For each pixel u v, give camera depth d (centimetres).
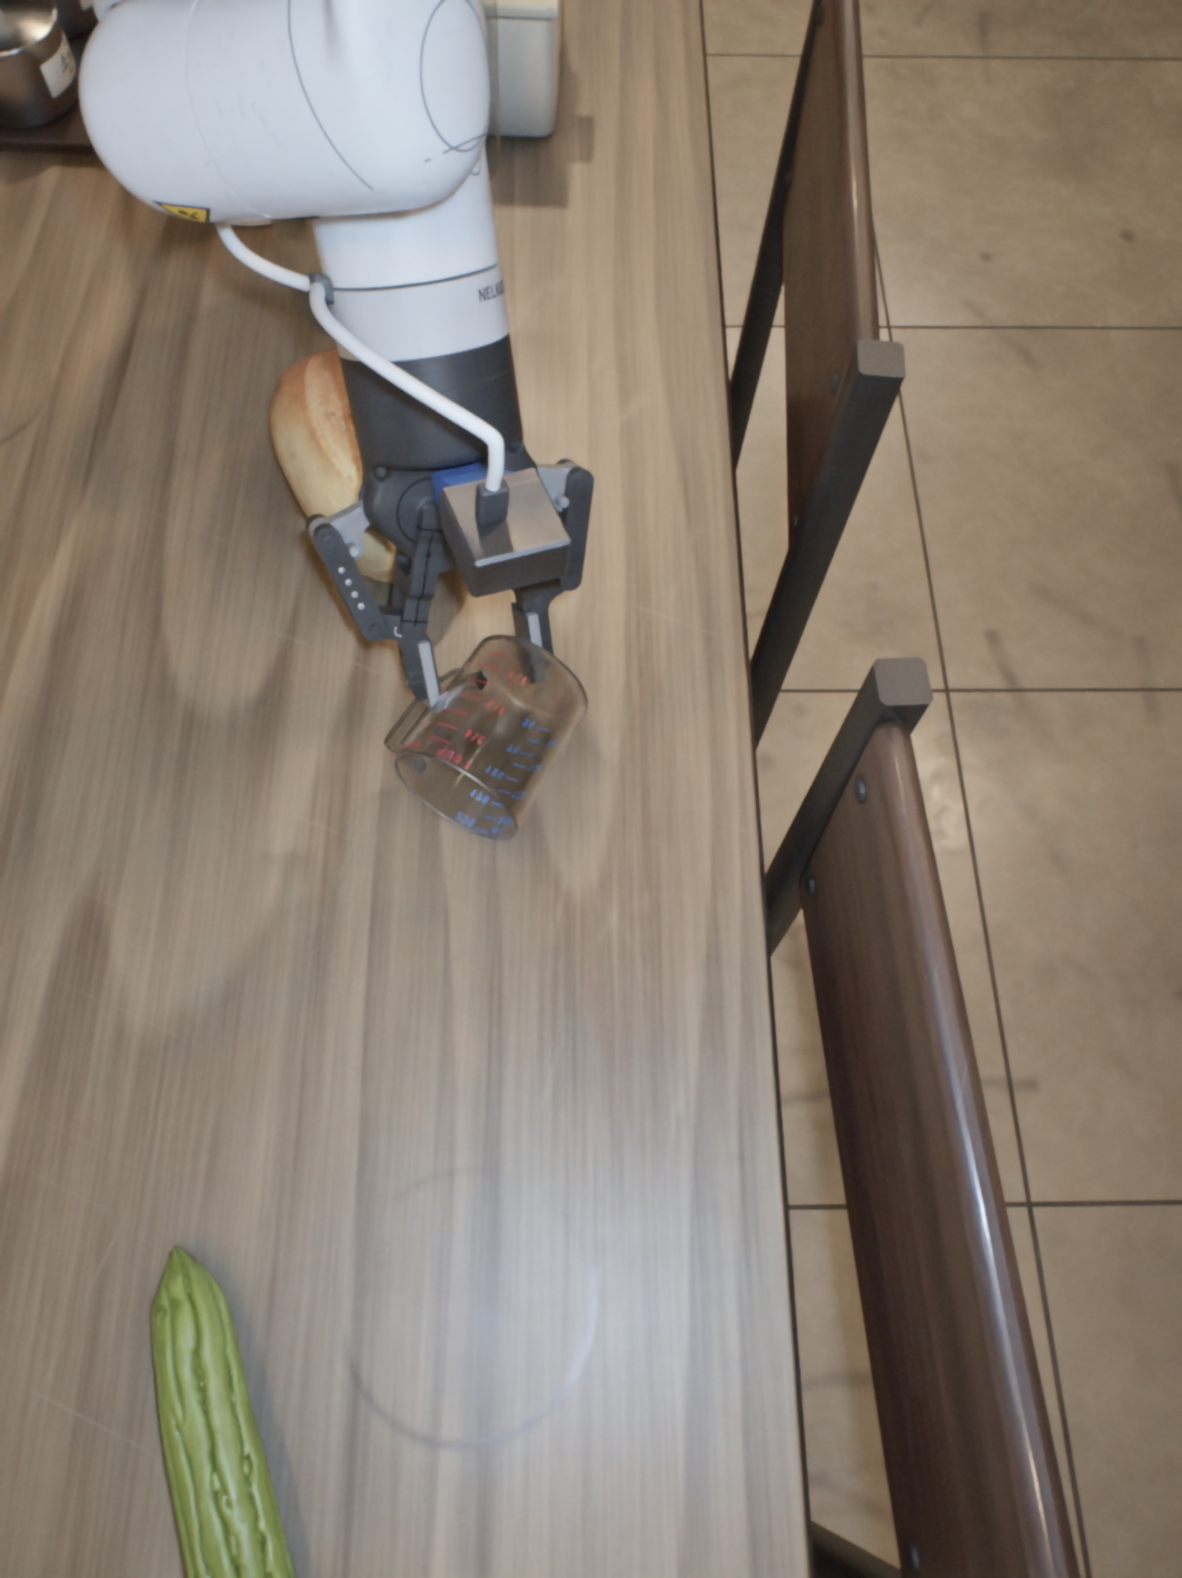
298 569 67.5
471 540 47.6
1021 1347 39.5
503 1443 49.5
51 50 78.6
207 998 57.1
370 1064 55.9
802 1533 48.3
